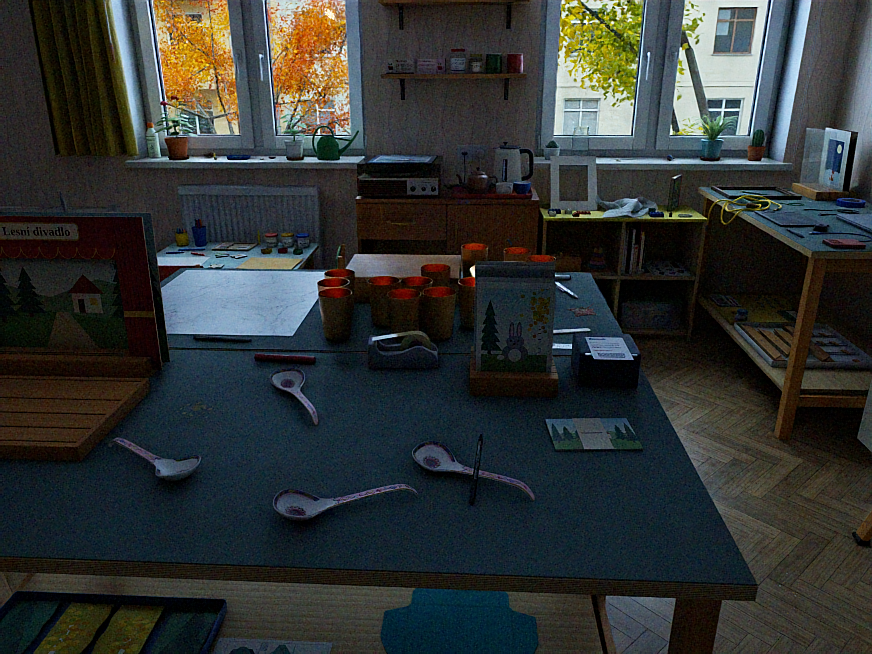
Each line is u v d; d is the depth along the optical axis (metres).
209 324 1.705
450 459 1.103
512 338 1.326
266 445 1.165
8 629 1.494
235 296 1.910
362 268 1.906
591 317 1.745
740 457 2.530
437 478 1.070
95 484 1.059
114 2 3.547
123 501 1.018
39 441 1.131
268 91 3.785
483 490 1.040
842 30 3.351
